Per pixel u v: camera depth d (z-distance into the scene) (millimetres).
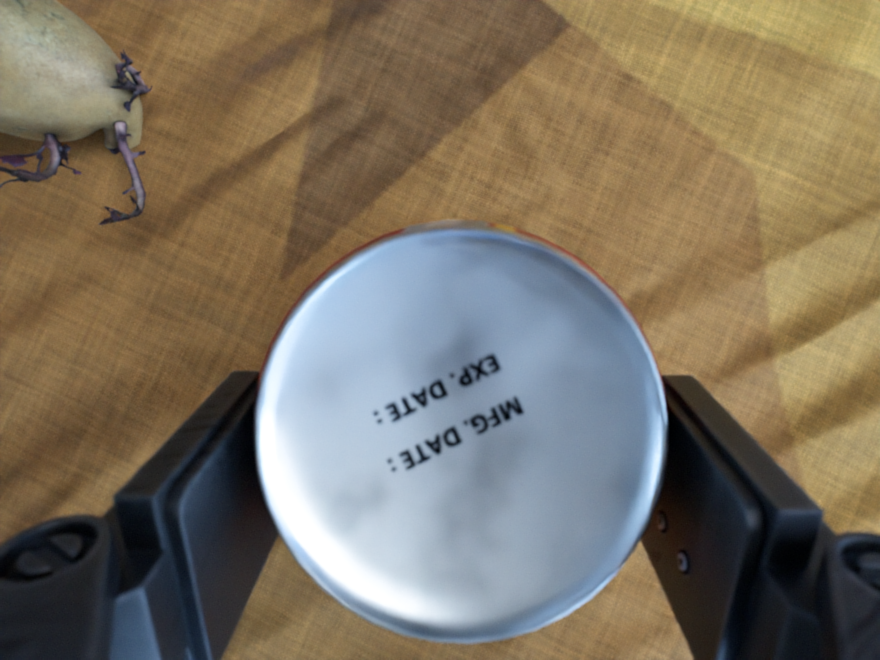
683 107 200
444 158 202
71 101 178
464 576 83
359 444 85
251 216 204
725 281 196
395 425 86
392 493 85
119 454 202
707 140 199
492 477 85
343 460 85
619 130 200
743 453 72
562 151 200
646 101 200
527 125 201
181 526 67
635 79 201
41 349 204
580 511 82
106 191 206
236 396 89
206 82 207
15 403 204
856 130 197
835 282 195
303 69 205
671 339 196
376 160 203
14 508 202
